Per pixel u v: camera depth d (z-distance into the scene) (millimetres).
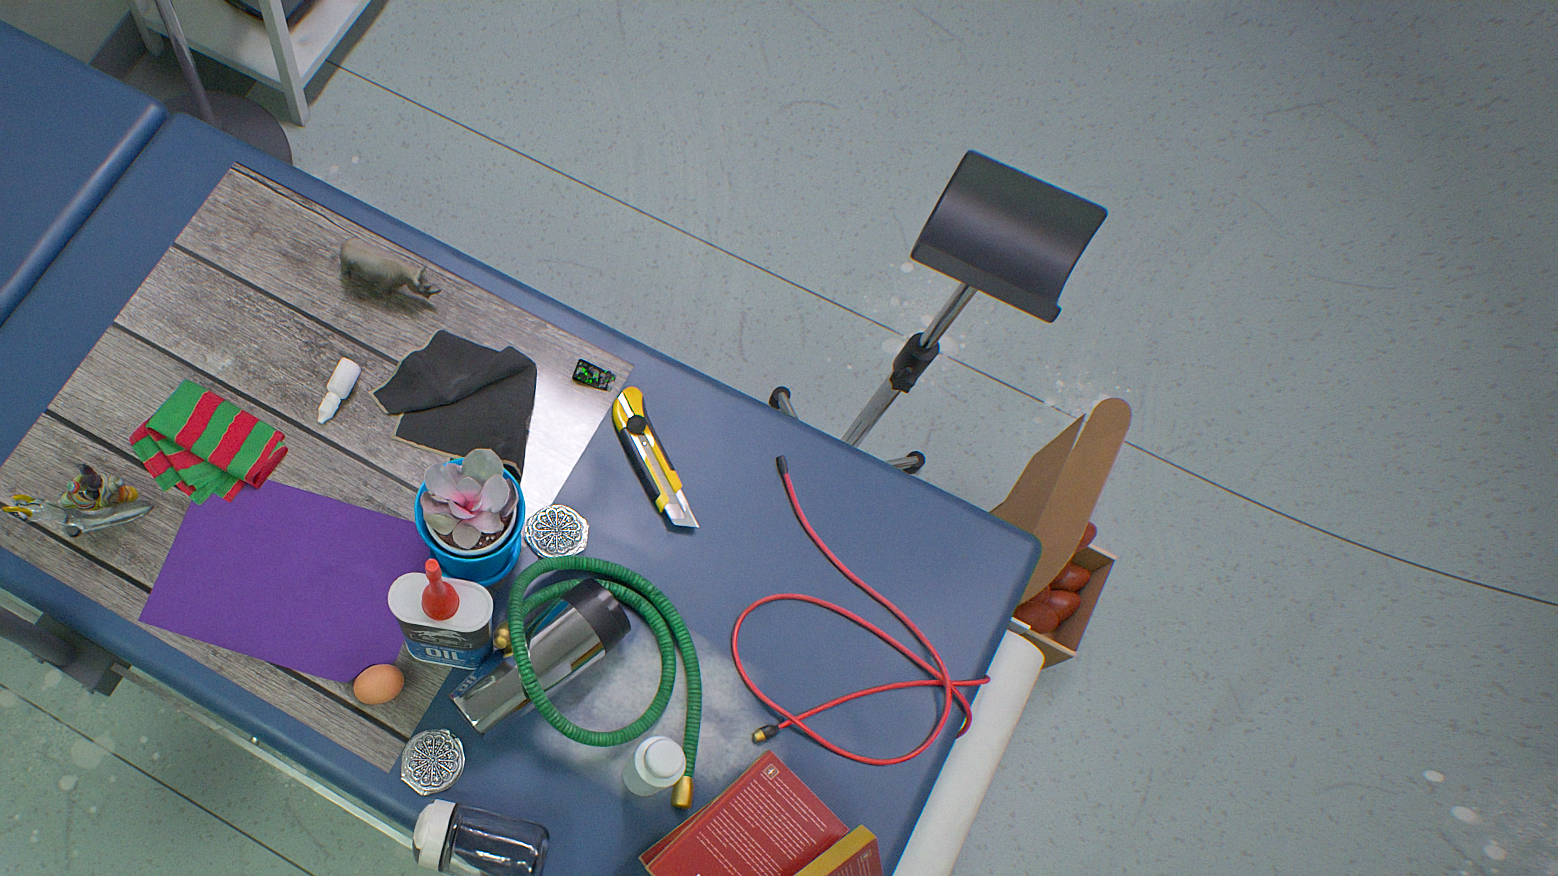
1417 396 1865
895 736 1035
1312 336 1904
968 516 1099
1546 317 1895
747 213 2004
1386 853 1650
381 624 1077
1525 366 1873
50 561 1104
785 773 971
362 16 2156
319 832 1688
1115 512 1818
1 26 1309
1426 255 1939
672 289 1961
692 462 1123
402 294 1188
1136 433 1859
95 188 1243
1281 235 1964
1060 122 2049
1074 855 1655
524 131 2067
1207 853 1652
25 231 1221
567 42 2127
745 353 1920
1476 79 2026
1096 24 2110
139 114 1266
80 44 1973
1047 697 1728
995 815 1675
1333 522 1804
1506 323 1896
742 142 2050
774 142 2049
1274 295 1930
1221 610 1764
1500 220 1949
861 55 2104
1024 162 2025
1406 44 2055
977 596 1074
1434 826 1662
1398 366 1882
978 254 1144
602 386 1148
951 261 1103
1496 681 1724
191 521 1114
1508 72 2025
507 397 1126
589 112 2077
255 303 1188
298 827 1691
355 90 2103
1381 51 2056
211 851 1683
